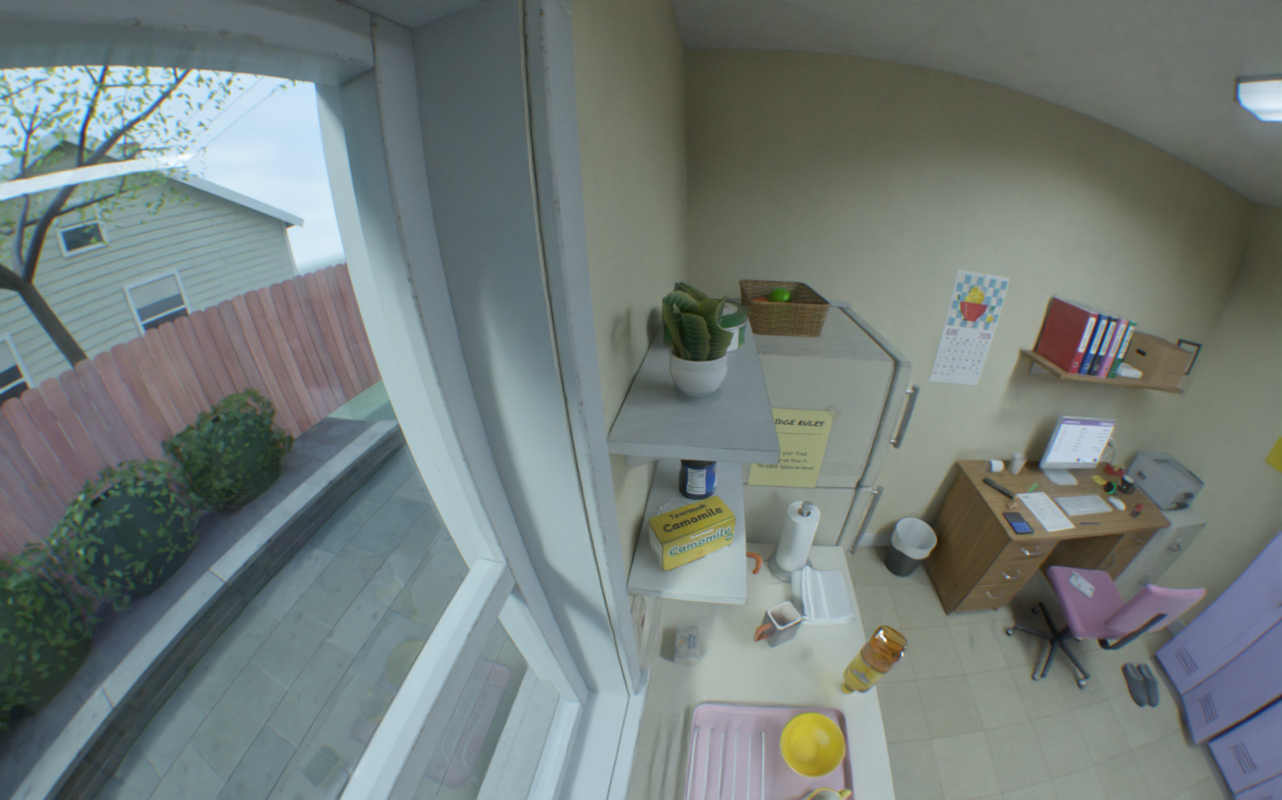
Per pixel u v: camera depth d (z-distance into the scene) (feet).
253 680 4.110
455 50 0.569
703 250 4.917
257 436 7.562
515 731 1.886
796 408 3.211
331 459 8.997
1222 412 3.055
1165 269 3.173
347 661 4.933
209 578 4.954
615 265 1.424
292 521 6.917
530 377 0.964
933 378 5.174
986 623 5.087
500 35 0.550
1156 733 2.193
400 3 0.436
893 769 3.484
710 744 2.240
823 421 3.219
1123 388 4.353
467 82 0.607
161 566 4.568
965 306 4.521
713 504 2.081
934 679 4.490
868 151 3.844
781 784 1.920
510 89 0.611
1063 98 2.556
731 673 2.757
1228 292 2.751
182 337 6.132
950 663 4.648
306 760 3.290
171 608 4.080
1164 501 3.736
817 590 3.298
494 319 0.893
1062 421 4.483
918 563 6.081
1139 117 2.027
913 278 4.531
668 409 1.590
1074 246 3.620
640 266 1.899
